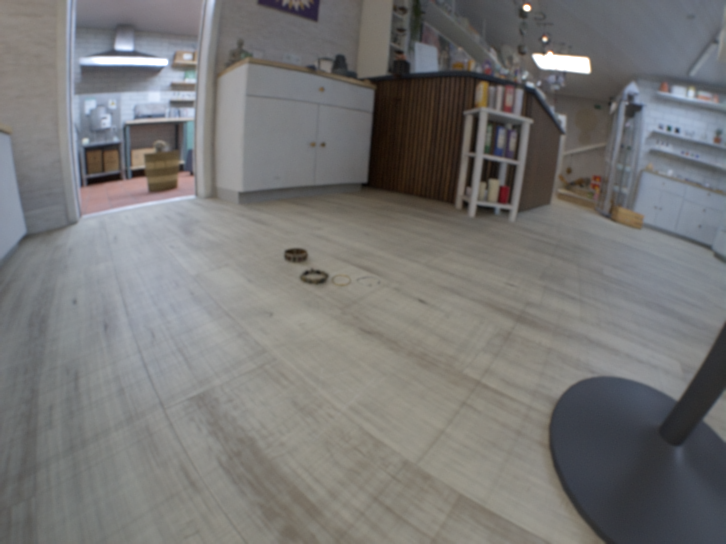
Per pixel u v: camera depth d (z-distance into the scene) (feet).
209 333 1.735
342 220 4.676
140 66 10.550
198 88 5.384
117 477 0.764
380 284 2.610
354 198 6.767
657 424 0.946
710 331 2.045
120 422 0.995
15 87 2.491
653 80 9.653
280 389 1.392
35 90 2.749
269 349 1.671
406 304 2.311
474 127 6.402
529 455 1.065
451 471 1.021
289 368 1.543
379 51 7.158
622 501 0.725
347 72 6.262
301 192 6.574
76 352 1.310
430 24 9.164
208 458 0.964
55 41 2.658
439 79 6.417
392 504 0.888
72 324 1.537
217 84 5.262
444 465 1.050
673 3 4.650
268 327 1.875
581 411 1.209
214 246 3.216
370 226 4.448
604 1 6.037
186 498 0.784
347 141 6.776
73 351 1.310
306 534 0.755
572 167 19.265
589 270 3.542
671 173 10.194
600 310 2.412
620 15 6.386
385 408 1.340
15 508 0.500
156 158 6.991
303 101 5.561
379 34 6.964
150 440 0.964
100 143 9.949
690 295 3.037
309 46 6.471
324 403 1.340
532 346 1.854
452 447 1.134
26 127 2.857
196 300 2.084
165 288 2.199
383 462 1.061
